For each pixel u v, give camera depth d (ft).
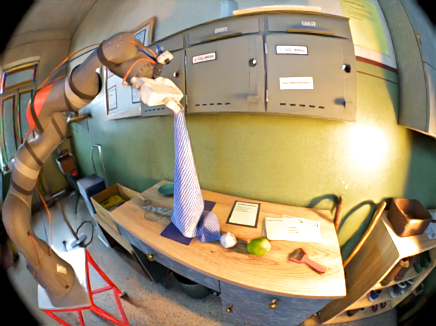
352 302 1.053
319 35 0.999
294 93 1.292
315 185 1.871
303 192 1.970
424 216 0.680
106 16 2.415
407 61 0.569
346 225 1.804
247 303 1.206
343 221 1.813
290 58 1.189
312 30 0.970
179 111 1.314
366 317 0.983
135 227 1.614
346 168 1.625
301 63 1.164
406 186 1.177
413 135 0.974
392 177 1.303
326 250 1.206
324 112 1.228
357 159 1.526
